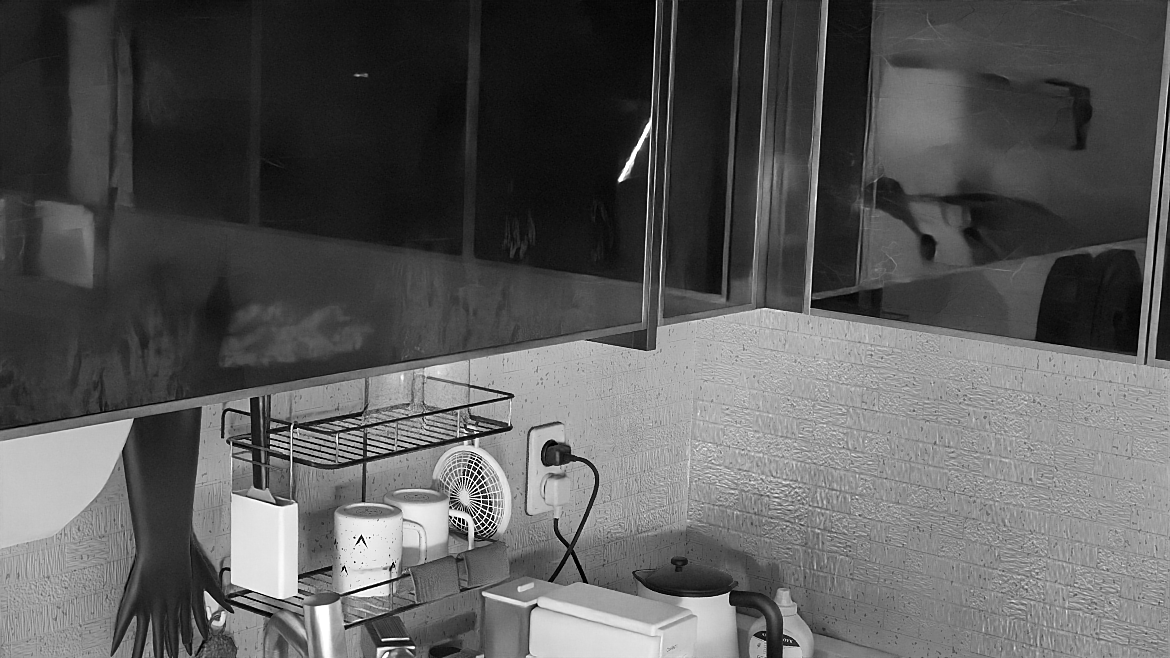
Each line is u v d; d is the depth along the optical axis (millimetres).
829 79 2387
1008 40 2234
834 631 2869
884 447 2784
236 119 1748
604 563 2862
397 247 1934
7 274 1579
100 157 1636
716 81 2330
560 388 2724
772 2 2403
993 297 2279
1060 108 2203
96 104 1626
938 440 2729
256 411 2102
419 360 1980
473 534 2361
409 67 1914
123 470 2133
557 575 2691
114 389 1680
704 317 2374
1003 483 2673
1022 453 2650
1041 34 2208
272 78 1775
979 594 2713
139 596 2106
